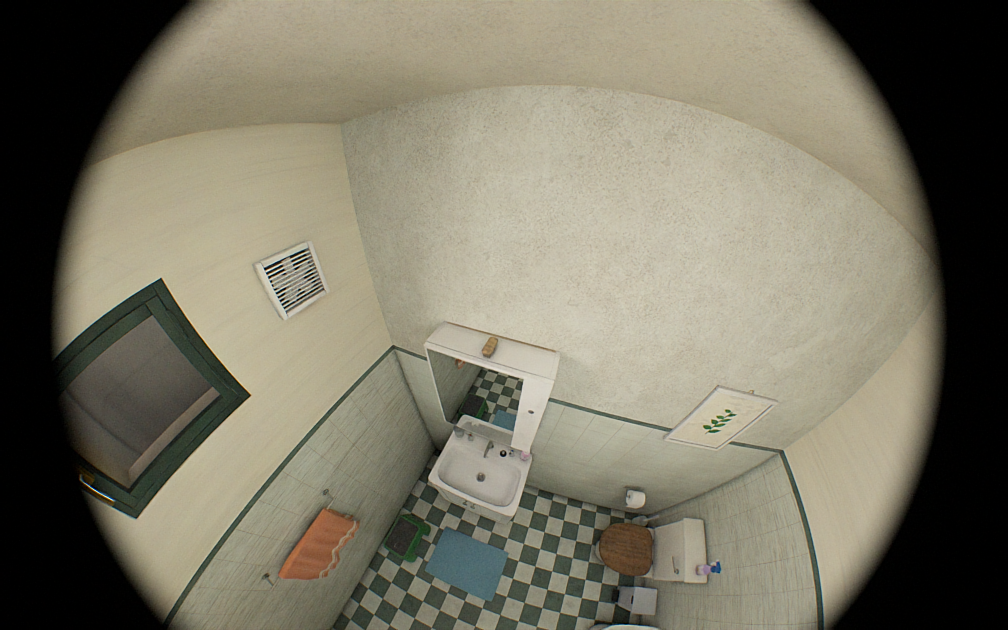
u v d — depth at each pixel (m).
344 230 0.737
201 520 0.286
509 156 0.490
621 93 0.323
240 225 0.392
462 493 1.170
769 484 0.627
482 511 1.424
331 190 0.627
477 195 0.579
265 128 0.347
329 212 0.652
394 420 1.357
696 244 0.440
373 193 0.680
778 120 0.172
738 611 0.371
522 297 0.727
